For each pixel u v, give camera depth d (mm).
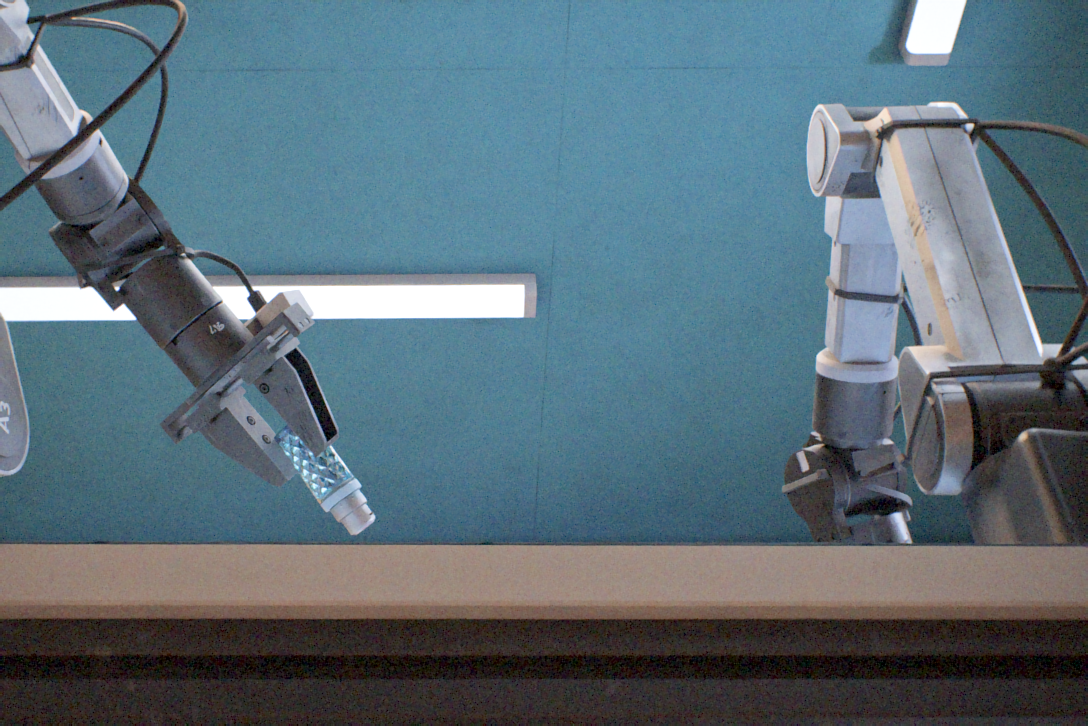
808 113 2403
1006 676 592
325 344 2796
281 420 2960
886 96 2379
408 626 590
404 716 563
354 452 3038
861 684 576
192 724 565
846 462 1035
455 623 592
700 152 2461
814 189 973
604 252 2628
